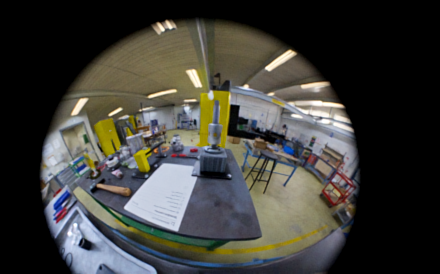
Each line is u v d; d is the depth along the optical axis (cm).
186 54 67.3
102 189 26.4
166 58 70.5
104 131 209.2
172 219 20.5
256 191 144.0
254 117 600.3
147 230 72.0
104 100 136.2
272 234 78.6
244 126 626.9
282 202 117.6
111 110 271.1
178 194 27.5
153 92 248.7
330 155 151.8
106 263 7.4
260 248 68.4
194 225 19.5
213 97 177.9
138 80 122.9
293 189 141.2
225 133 238.3
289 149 137.9
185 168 39.9
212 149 33.2
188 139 432.3
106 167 43.2
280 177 179.3
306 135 295.6
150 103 425.9
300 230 68.9
